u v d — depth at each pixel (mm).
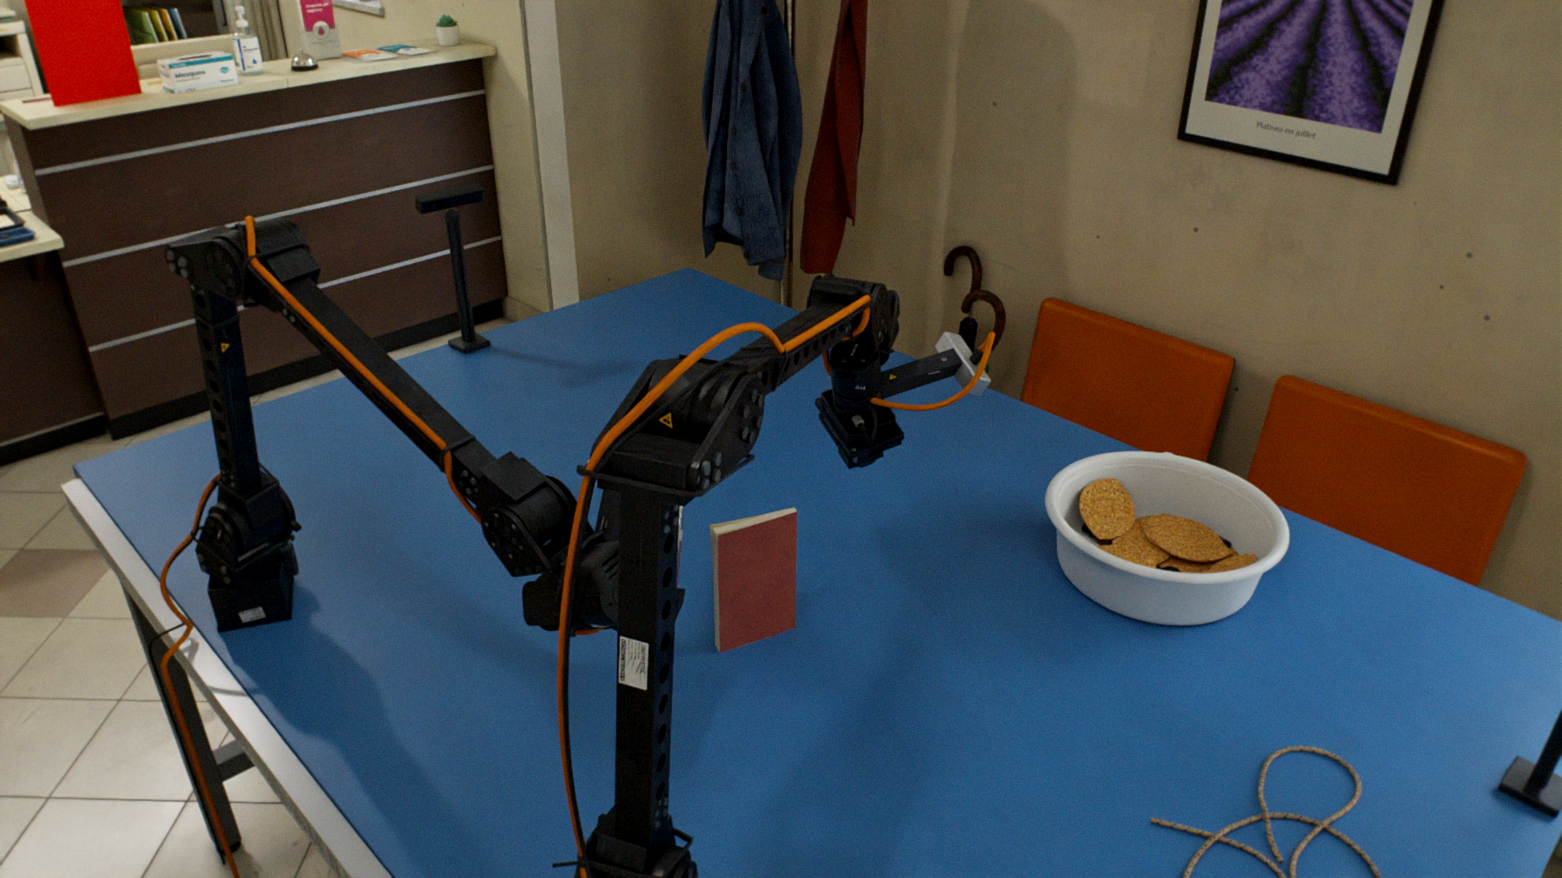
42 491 3356
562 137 2614
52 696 2573
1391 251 2057
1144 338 2400
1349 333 2165
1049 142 2498
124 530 1618
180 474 1757
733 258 3138
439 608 1469
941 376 1310
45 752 2418
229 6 4969
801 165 3075
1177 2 2184
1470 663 1386
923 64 2670
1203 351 2321
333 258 3902
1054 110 2462
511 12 3809
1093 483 1629
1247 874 1106
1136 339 2412
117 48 3193
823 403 1339
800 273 3225
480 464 1079
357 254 3961
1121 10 2272
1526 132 1837
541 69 2581
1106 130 2389
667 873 882
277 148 3631
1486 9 1817
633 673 834
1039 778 1218
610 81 2638
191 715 2025
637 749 856
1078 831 1154
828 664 1380
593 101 2624
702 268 3067
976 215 2711
